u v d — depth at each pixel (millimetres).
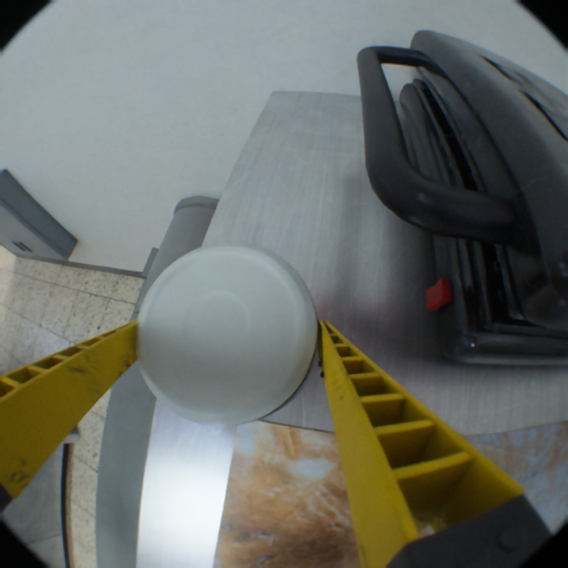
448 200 83
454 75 111
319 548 106
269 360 99
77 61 238
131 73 287
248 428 145
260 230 207
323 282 184
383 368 156
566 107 95
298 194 220
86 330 1130
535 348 103
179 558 103
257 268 116
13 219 594
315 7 191
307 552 105
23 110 300
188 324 108
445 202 83
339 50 245
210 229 212
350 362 76
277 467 134
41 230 722
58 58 217
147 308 111
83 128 390
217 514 122
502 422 127
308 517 117
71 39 192
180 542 110
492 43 154
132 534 683
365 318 171
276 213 213
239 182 233
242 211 217
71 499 729
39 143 410
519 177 71
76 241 928
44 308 1213
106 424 924
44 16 122
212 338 105
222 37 242
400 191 92
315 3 186
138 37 226
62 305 1209
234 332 105
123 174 534
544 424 117
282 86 314
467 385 143
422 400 144
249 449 139
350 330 168
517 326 100
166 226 741
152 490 128
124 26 202
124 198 628
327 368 89
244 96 337
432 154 173
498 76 95
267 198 221
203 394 95
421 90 204
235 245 122
